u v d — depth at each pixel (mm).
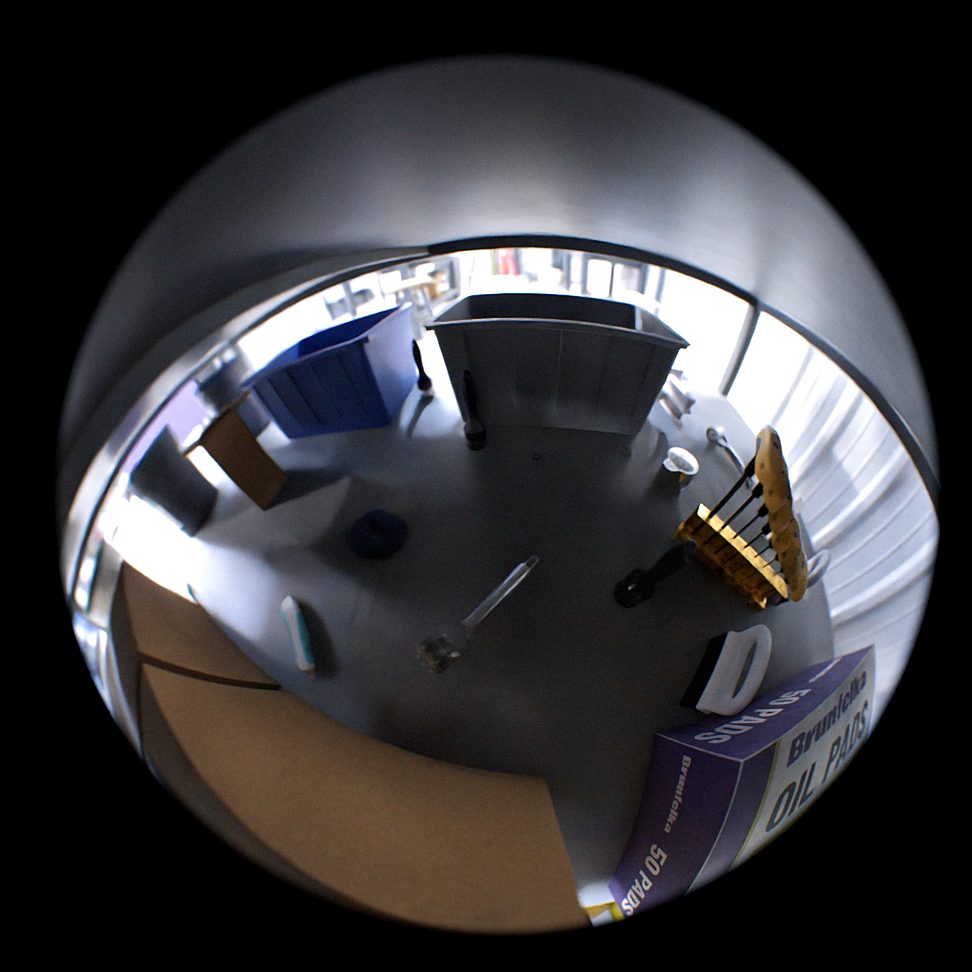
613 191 72
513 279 4950
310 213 52
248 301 125
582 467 530
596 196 90
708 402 694
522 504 484
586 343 407
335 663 310
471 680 304
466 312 610
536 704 276
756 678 133
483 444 586
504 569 409
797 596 170
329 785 87
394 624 358
